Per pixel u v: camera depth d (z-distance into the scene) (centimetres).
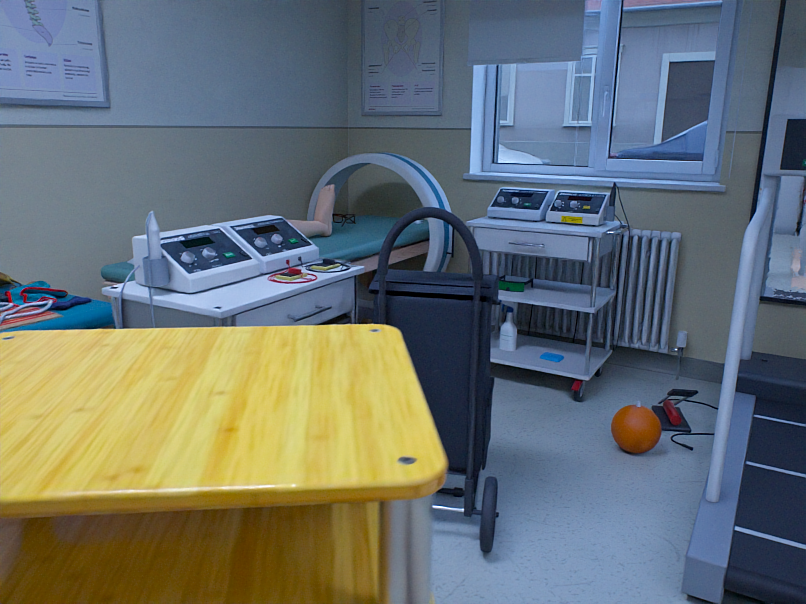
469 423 195.1
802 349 316.9
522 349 342.2
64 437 65.3
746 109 307.9
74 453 62.2
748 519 194.8
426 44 380.0
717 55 322.4
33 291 207.3
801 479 217.4
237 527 83.6
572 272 359.8
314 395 76.1
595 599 181.7
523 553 201.0
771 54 298.6
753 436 247.6
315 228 324.2
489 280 193.9
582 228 301.7
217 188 330.4
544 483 240.7
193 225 320.2
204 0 307.8
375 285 195.0
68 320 191.3
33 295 204.7
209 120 320.1
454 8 367.9
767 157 268.2
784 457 231.9
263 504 57.1
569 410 303.1
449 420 198.9
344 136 416.6
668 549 203.6
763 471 222.3
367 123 411.0
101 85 268.0
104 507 55.7
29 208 250.0
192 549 79.2
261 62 345.1
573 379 340.5
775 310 319.2
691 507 226.3
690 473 248.7
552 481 242.1
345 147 419.1
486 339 190.6
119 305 179.6
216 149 326.3
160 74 292.4
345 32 403.2
